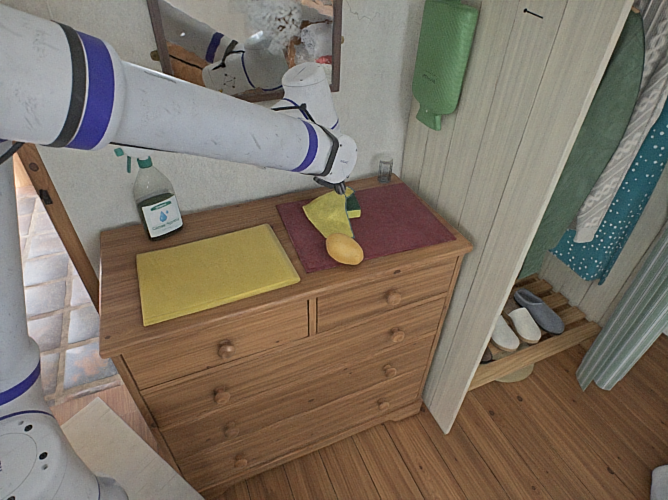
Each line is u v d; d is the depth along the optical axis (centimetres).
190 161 112.7
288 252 106.7
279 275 97.9
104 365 182.8
